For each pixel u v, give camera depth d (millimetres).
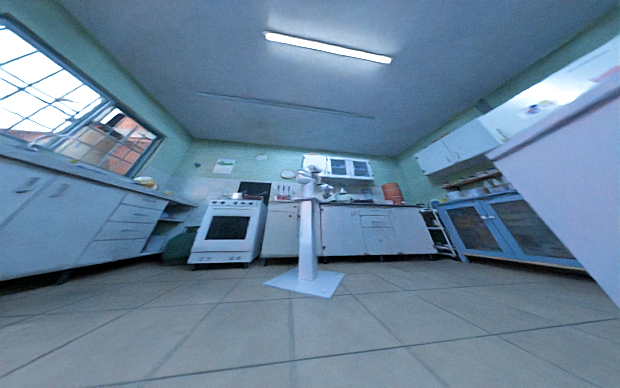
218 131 2185
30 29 853
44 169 672
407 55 1228
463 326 451
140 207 1121
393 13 992
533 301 616
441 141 1749
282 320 476
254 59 1264
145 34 1104
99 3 955
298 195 2078
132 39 1135
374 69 1337
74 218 778
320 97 1619
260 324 455
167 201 1365
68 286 752
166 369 306
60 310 528
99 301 596
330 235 1375
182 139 2082
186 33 1099
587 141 326
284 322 466
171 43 1158
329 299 616
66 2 952
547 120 381
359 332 421
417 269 1125
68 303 578
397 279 888
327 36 1112
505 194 1151
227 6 965
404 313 521
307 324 456
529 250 1052
